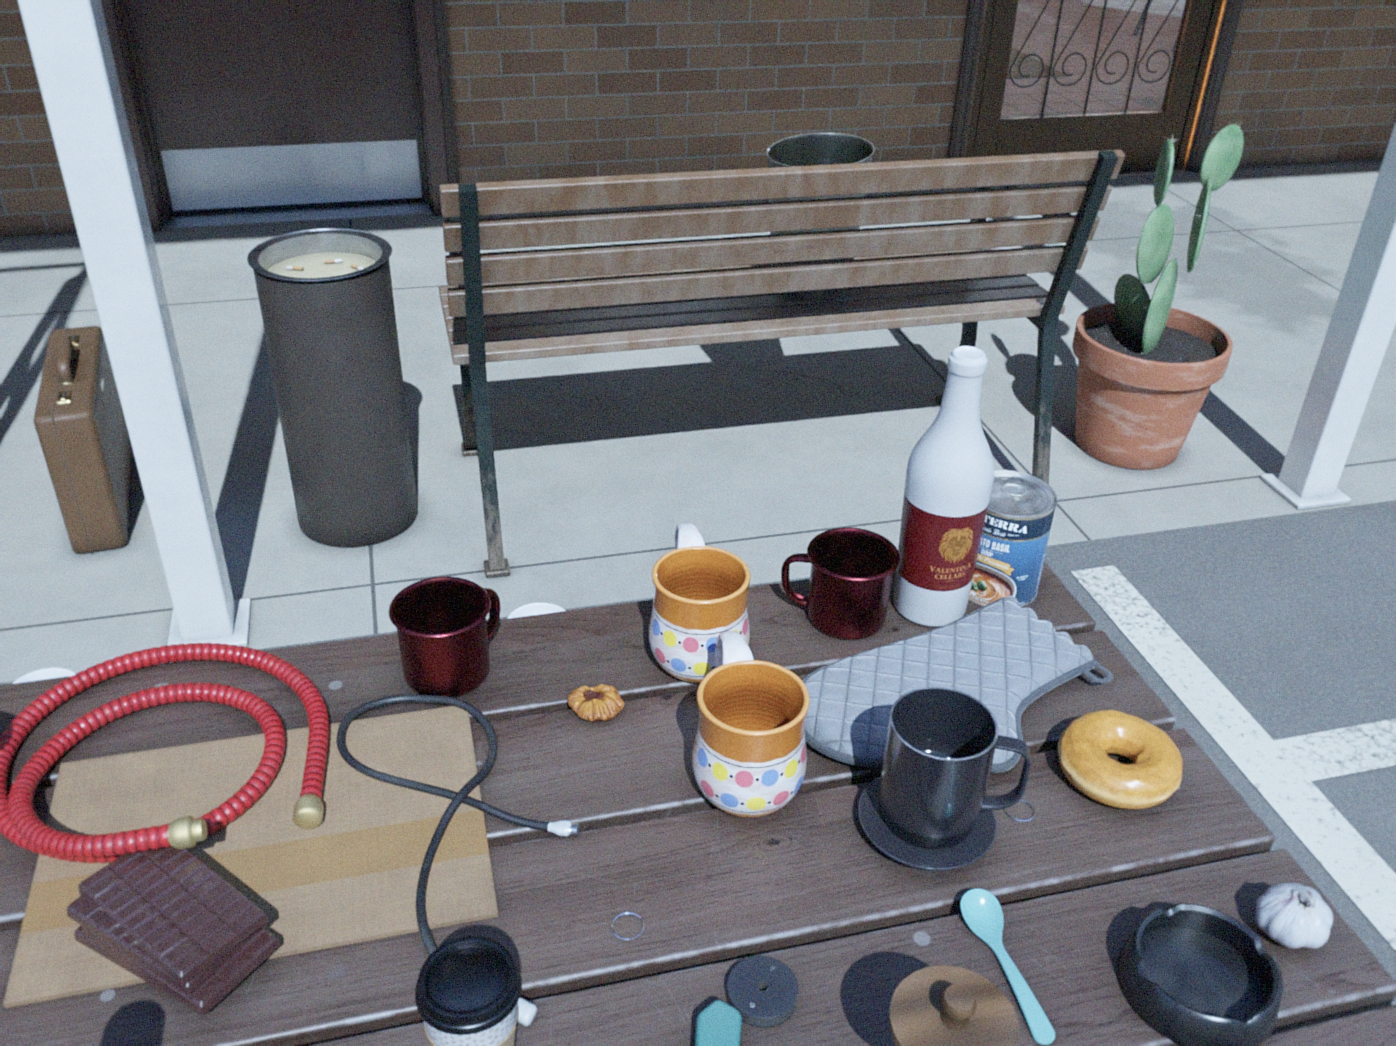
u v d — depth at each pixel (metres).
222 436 2.944
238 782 1.028
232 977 0.851
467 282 2.222
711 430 3.041
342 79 4.064
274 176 4.172
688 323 2.531
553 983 0.884
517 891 0.948
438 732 1.085
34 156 3.850
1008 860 0.988
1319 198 4.691
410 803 1.014
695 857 0.981
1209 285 3.928
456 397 3.144
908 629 1.234
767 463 2.916
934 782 0.929
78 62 1.739
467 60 4.021
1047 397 2.705
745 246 2.338
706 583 1.179
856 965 0.901
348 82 4.074
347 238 2.451
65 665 2.240
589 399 3.157
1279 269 4.063
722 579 1.169
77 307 3.529
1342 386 2.679
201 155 4.079
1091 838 1.011
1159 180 2.609
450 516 2.686
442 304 2.573
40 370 3.198
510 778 1.047
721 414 3.112
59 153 1.796
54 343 2.622
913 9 4.302
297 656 1.171
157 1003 0.858
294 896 0.932
